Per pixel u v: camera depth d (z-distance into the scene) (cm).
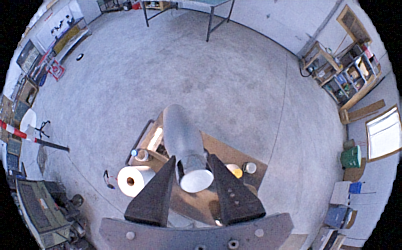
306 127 175.3
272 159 154.0
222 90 176.8
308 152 162.0
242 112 169.5
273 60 214.1
